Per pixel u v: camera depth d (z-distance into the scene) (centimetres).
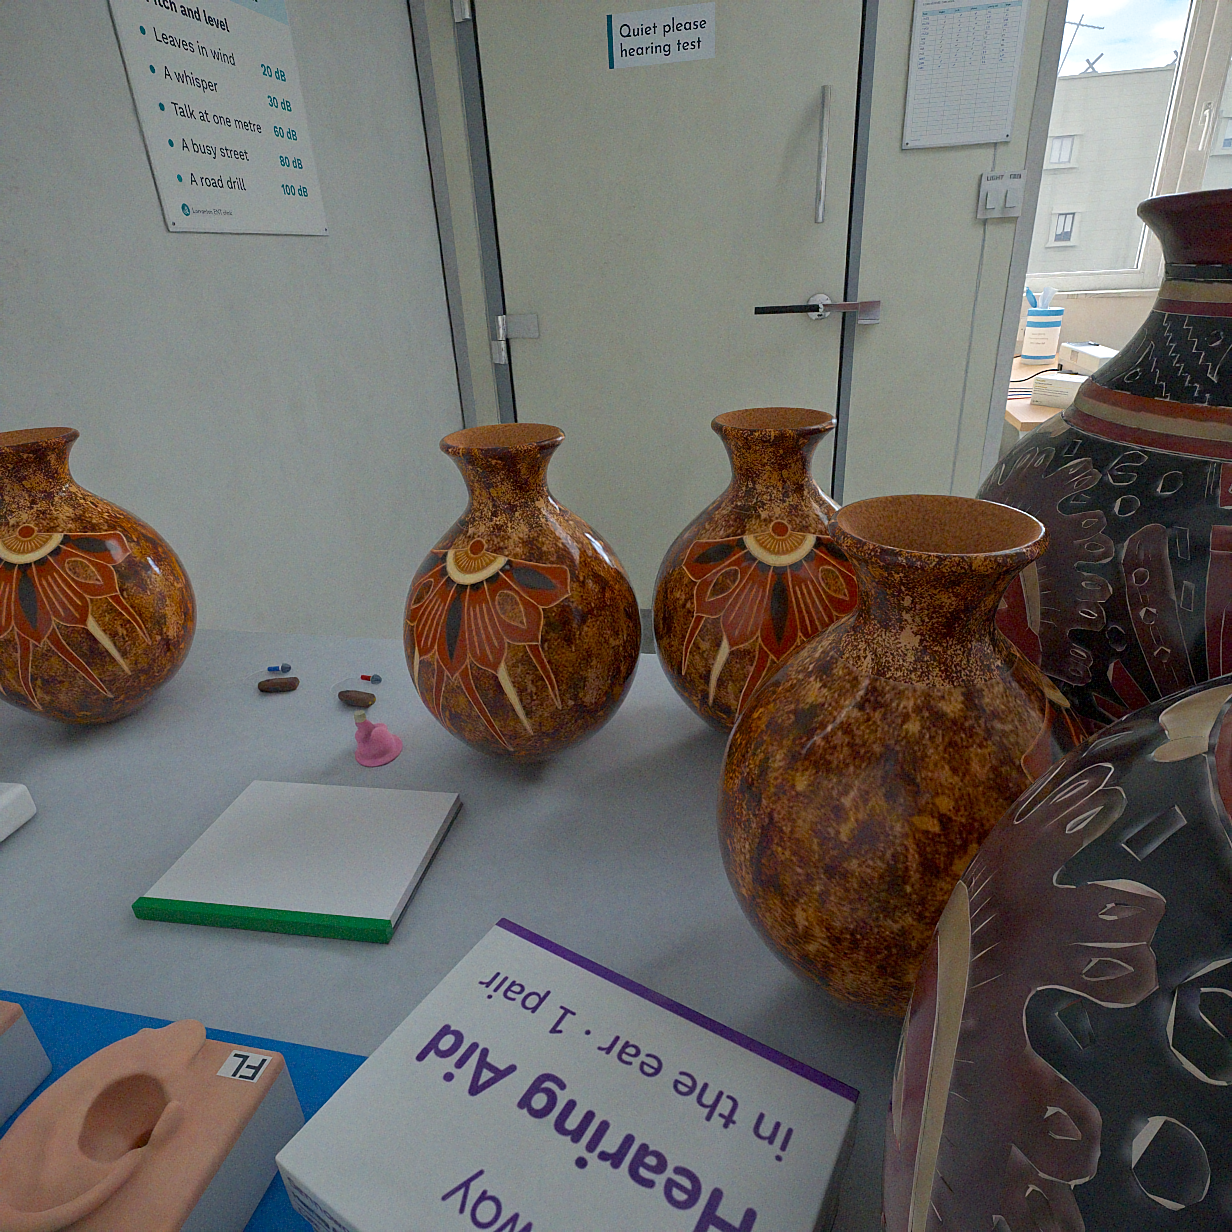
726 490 43.5
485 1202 20.1
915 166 171.0
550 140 184.1
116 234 106.3
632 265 191.8
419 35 180.6
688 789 44.6
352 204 161.0
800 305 182.8
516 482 40.2
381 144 170.9
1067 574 31.3
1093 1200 9.3
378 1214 20.0
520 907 37.0
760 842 26.2
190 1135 23.8
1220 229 28.8
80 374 102.0
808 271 184.1
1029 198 168.9
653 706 53.0
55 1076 29.9
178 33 114.3
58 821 44.8
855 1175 25.6
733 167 178.5
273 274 138.1
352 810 42.9
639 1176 20.5
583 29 173.5
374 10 165.8
